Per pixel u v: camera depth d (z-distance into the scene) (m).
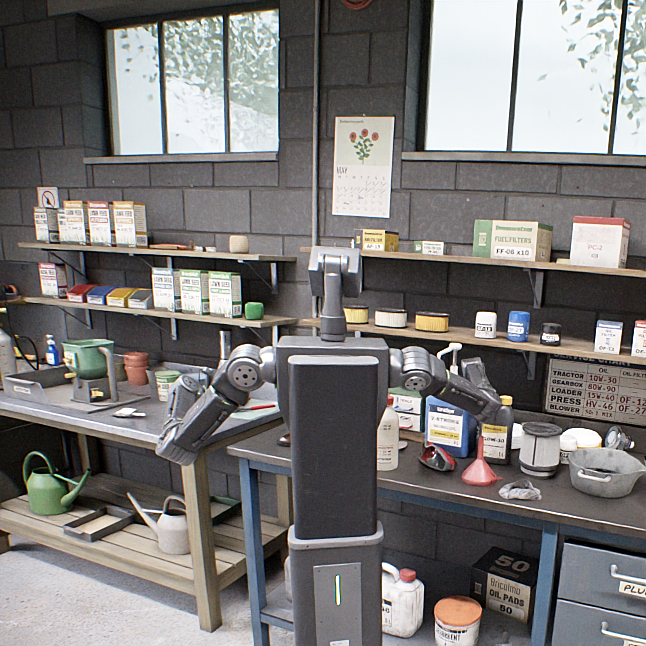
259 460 1.793
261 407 2.374
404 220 2.159
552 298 2.065
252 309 2.211
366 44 2.034
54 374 2.461
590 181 1.926
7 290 2.933
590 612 1.608
